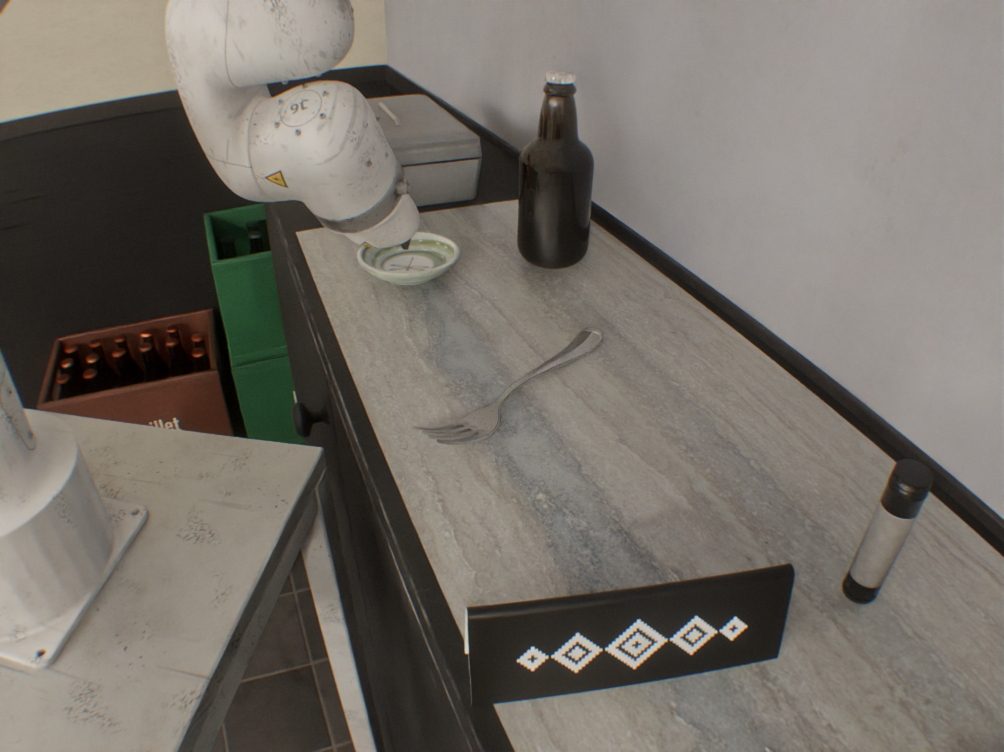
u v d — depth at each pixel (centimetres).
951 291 40.8
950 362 41.9
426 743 50.3
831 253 50.1
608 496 43.1
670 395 51.9
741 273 60.5
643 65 67.0
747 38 52.7
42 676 32.7
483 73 105.8
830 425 48.9
